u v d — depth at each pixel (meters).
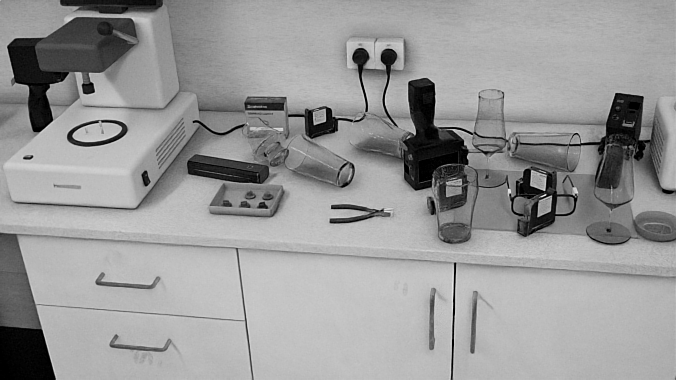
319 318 1.781
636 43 1.989
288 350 1.841
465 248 1.632
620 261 1.573
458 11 2.027
